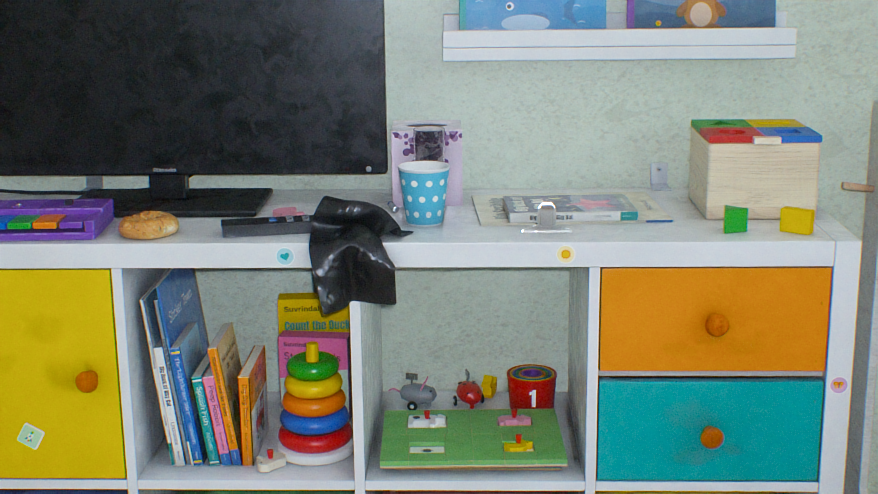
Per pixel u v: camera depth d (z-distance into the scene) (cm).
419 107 219.9
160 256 185.7
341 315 219.3
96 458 194.2
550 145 220.7
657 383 188.1
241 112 204.0
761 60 215.9
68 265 186.5
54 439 193.6
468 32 208.0
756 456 190.4
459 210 204.0
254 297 229.4
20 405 192.4
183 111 204.3
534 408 218.3
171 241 186.3
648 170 221.2
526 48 208.3
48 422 193.0
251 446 198.4
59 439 193.6
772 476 191.1
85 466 194.6
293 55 201.4
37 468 194.9
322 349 213.8
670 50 207.6
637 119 219.1
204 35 201.1
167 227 189.0
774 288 183.9
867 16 213.5
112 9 200.6
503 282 227.1
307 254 184.8
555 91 218.4
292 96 203.1
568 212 193.6
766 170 193.1
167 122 204.8
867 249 205.1
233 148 205.5
